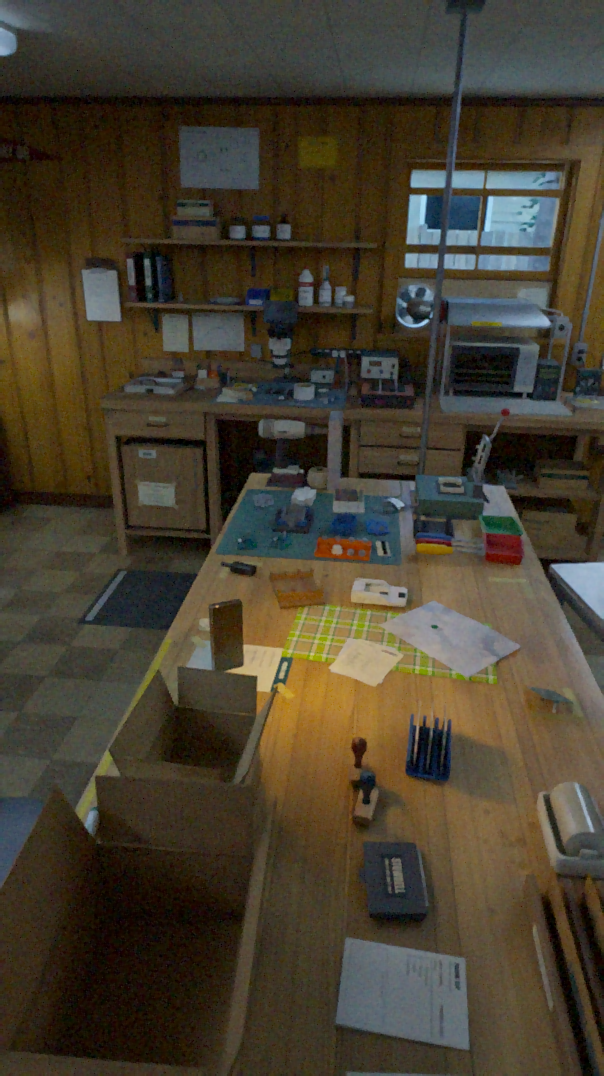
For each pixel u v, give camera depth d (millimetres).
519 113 3350
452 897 919
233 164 3570
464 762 1151
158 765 918
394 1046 751
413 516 2125
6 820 1350
